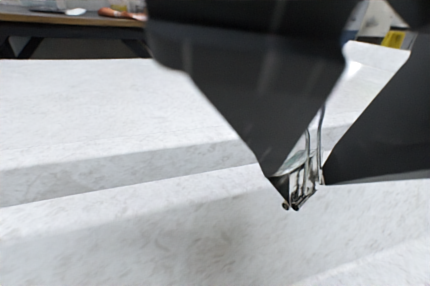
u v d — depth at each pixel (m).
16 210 0.138
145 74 0.678
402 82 0.072
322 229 0.190
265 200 0.170
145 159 0.206
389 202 0.214
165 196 0.154
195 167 0.228
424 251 0.219
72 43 2.325
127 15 1.463
